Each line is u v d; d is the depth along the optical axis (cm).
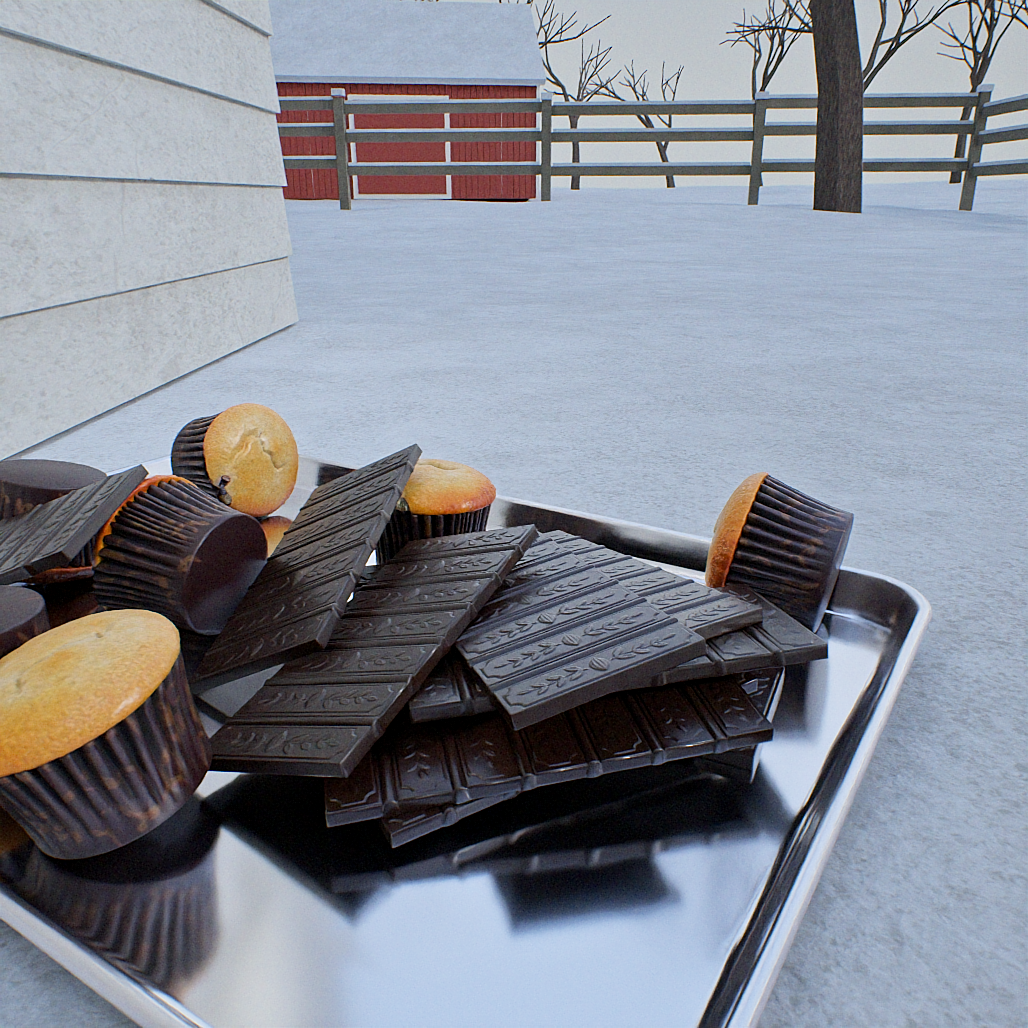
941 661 40.9
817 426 83.1
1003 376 106.2
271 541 53.5
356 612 37.0
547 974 23.6
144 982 23.3
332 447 76.4
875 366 112.7
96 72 85.9
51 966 24.7
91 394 84.6
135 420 85.8
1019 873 28.0
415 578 38.3
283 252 142.9
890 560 52.3
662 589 36.9
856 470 69.6
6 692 25.9
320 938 24.7
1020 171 891.6
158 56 97.7
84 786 25.6
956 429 81.9
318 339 135.3
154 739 27.0
